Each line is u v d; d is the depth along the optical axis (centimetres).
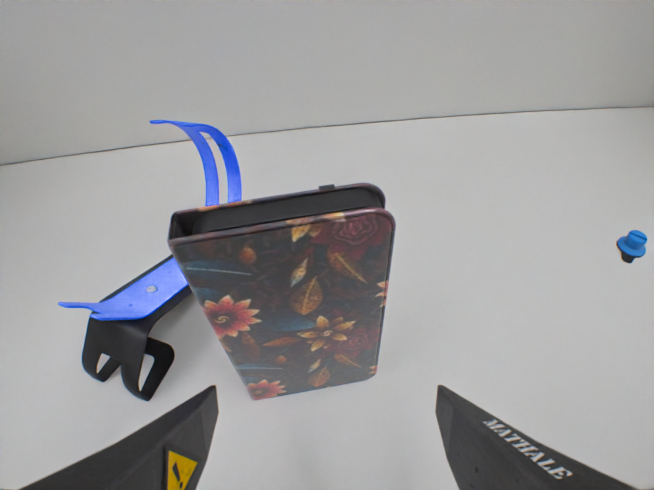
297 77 43.5
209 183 33.0
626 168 38.9
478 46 42.2
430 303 28.6
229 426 23.0
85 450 22.2
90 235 36.4
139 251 34.4
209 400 10.9
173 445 8.7
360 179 39.9
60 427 23.2
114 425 23.3
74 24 37.1
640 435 20.6
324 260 14.8
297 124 47.8
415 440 21.8
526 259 30.9
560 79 45.4
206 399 10.7
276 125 47.6
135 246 34.9
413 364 25.2
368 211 13.4
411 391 23.9
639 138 43.0
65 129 45.4
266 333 18.1
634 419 21.3
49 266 33.8
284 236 13.5
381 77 44.2
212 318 16.5
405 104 46.8
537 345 25.5
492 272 30.2
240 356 19.4
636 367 23.6
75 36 38.0
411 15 39.5
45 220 38.6
